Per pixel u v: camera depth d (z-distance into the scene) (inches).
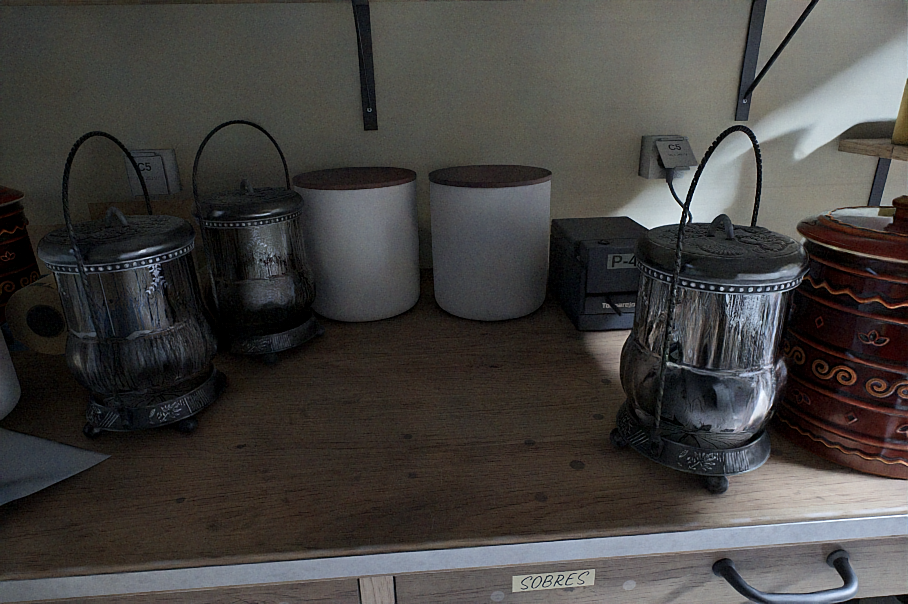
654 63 38.45
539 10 36.72
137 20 35.20
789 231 43.69
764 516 17.55
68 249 18.95
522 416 23.12
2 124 36.77
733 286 16.21
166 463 20.66
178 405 22.07
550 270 36.16
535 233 31.09
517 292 31.70
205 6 35.21
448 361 27.89
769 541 17.73
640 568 19.85
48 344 25.46
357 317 32.22
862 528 17.83
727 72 39.03
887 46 39.20
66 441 22.10
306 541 16.95
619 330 30.98
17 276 30.02
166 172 36.78
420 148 39.32
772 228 43.49
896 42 39.15
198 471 20.18
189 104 37.18
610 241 29.91
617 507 18.04
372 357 28.47
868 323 18.03
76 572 16.19
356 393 25.14
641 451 19.50
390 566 16.92
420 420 22.99
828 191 42.74
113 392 20.43
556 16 36.92
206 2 34.42
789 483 18.95
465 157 39.78
